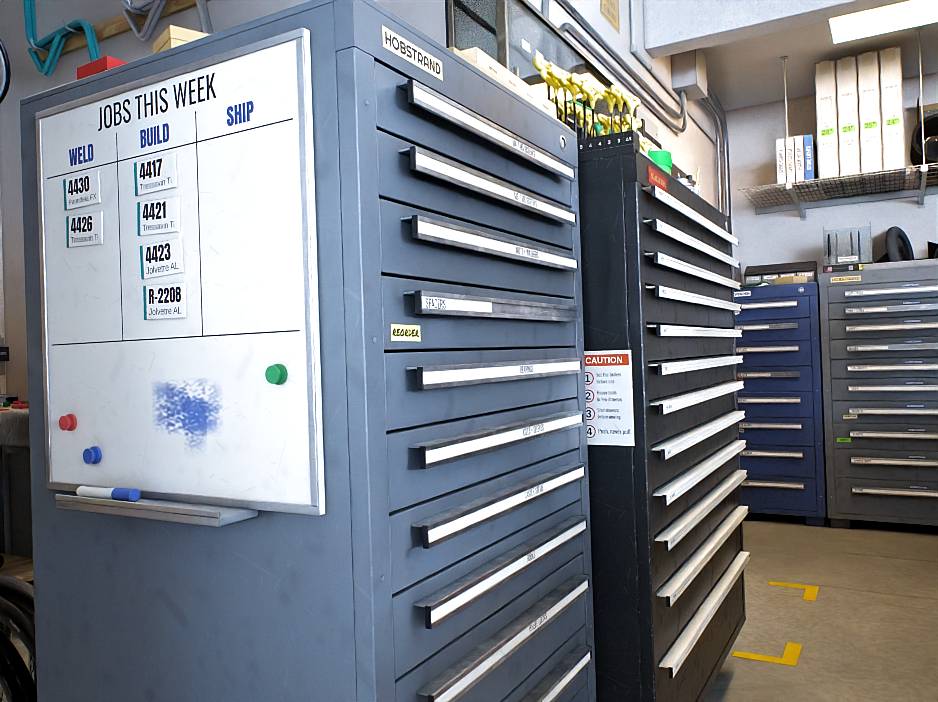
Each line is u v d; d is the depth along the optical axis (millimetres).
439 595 1032
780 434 4353
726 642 2187
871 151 4148
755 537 4091
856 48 4223
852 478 4172
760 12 3265
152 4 2965
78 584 1213
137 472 1120
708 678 1974
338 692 950
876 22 3634
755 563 3607
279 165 974
